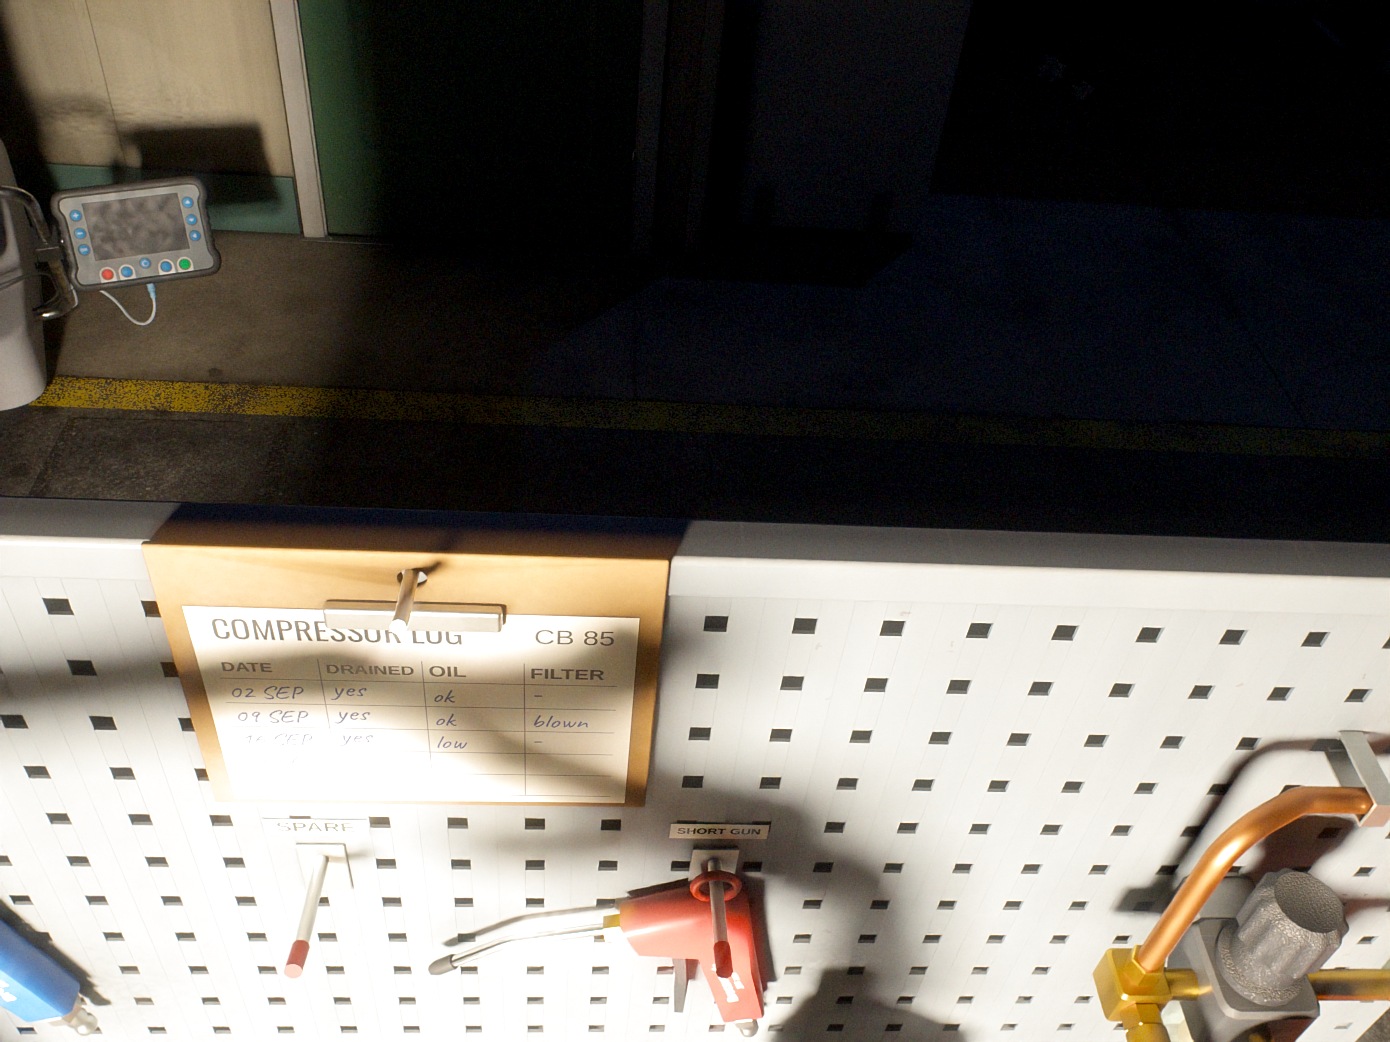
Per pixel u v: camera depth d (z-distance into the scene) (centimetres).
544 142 307.5
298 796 57.2
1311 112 434.6
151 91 295.3
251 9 283.3
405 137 305.2
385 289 306.7
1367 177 400.7
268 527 48.1
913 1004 77.0
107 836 60.8
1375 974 65.5
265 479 253.5
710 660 53.6
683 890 65.0
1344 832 65.4
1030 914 69.9
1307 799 56.4
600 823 61.8
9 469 249.6
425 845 62.5
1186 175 390.5
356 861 63.2
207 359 280.5
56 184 309.2
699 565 49.0
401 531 48.6
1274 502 276.8
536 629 50.4
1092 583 50.7
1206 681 56.1
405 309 301.2
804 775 59.8
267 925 67.2
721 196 355.0
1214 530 268.1
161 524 47.8
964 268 337.8
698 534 49.9
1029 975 75.0
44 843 60.9
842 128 319.0
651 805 60.9
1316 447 292.4
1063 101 423.2
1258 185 389.7
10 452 253.2
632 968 72.2
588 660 51.8
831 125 318.3
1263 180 392.6
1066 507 269.3
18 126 299.8
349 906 66.2
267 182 311.3
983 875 66.8
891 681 55.1
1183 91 438.2
